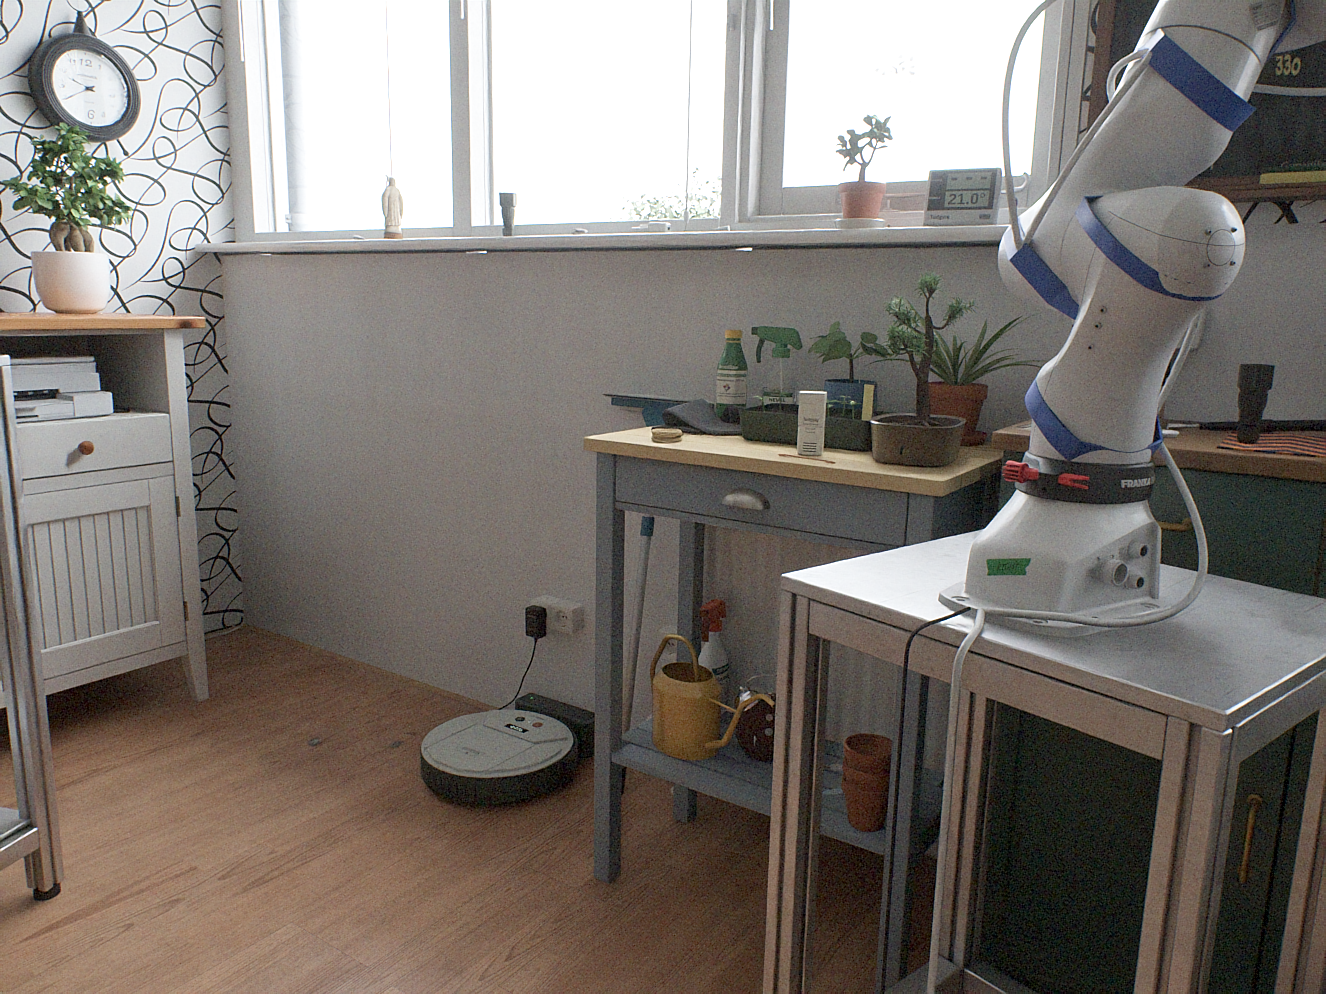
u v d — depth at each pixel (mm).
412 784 2100
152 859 1802
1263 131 1418
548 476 2277
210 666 2733
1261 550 1178
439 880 1757
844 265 1796
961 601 927
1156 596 944
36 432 2102
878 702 1754
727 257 1929
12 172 2400
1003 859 1418
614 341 2113
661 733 1710
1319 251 1395
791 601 1032
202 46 2745
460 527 2467
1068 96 1575
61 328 2098
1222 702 724
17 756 1624
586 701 2314
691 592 1874
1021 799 1398
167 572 2385
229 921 1630
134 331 2250
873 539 1375
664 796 2073
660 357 2053
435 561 2538
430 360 2439
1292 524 1156
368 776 2130
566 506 2259
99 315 2284
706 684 1682
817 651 1042
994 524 947
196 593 2453
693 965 1548
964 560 1112
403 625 2647
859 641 967
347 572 2750
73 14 2467
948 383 1645
